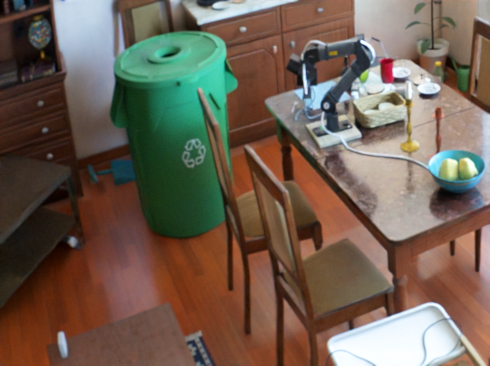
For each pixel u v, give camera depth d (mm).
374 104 3718
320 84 3988
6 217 3400
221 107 4153
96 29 4613
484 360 3434
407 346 2383
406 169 3260
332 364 3385
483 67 4225
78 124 4705
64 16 4443
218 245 4139
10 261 3567
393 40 6100
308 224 3516
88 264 3901
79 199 4469
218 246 4130
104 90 4765
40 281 3722
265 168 2814
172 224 4129
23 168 3834
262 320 3620
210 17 4644
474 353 2322
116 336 2735
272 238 3023
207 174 4138
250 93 4993
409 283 3913
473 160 3205
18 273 3488
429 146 3435
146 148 3962
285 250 2899
